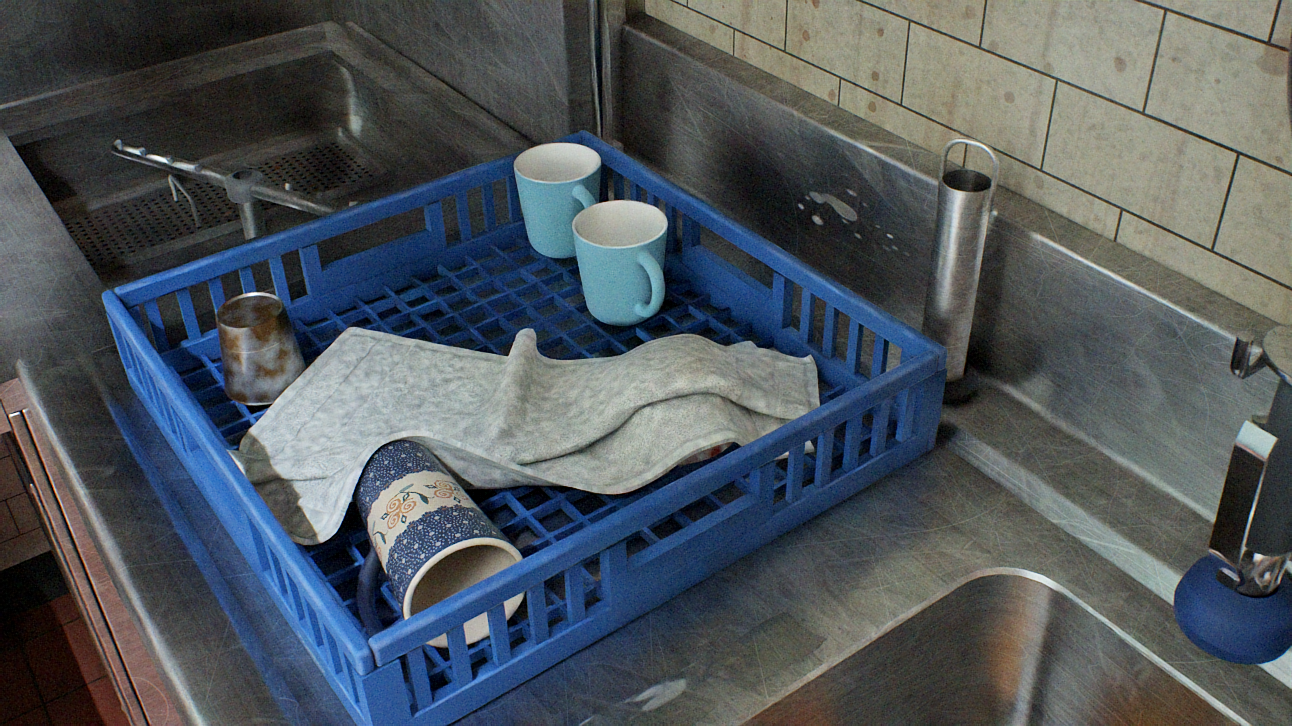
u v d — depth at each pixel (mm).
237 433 1039
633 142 1384
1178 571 860
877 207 1086
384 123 1778
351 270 1170
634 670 826
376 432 1008
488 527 815
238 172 1524
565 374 1069
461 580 870
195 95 1647
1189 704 811
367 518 865
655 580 854
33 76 1617
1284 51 760
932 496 958
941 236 950
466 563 878
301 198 1463
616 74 1350
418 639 736
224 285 1230
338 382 1067
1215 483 886
